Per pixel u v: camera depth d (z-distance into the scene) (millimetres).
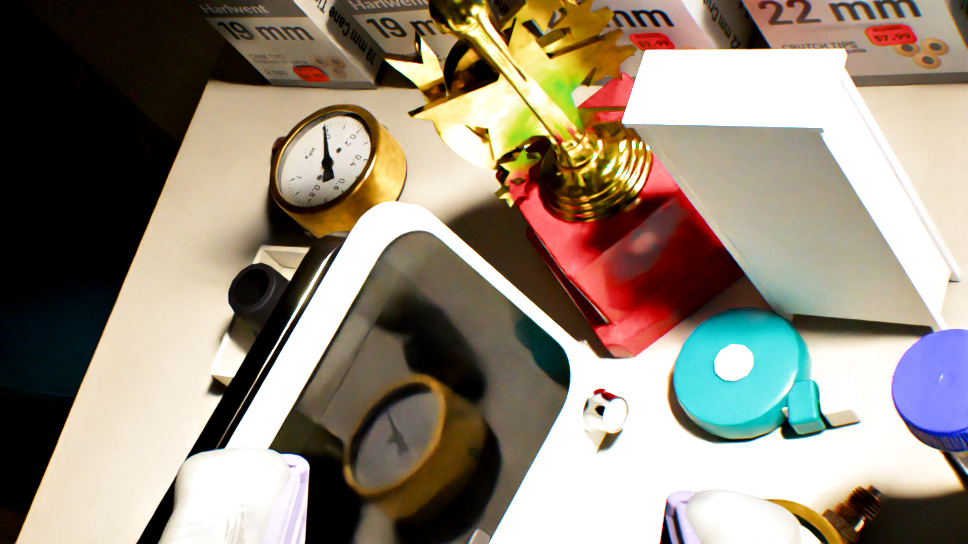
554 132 681
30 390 1606
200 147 950
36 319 1637
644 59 605
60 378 1582
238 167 925
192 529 168
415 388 646
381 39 844
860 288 648
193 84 1124
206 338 878
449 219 826
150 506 844
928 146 701
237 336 843
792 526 173
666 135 594
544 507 705
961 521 621
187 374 873
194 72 1107
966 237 673
